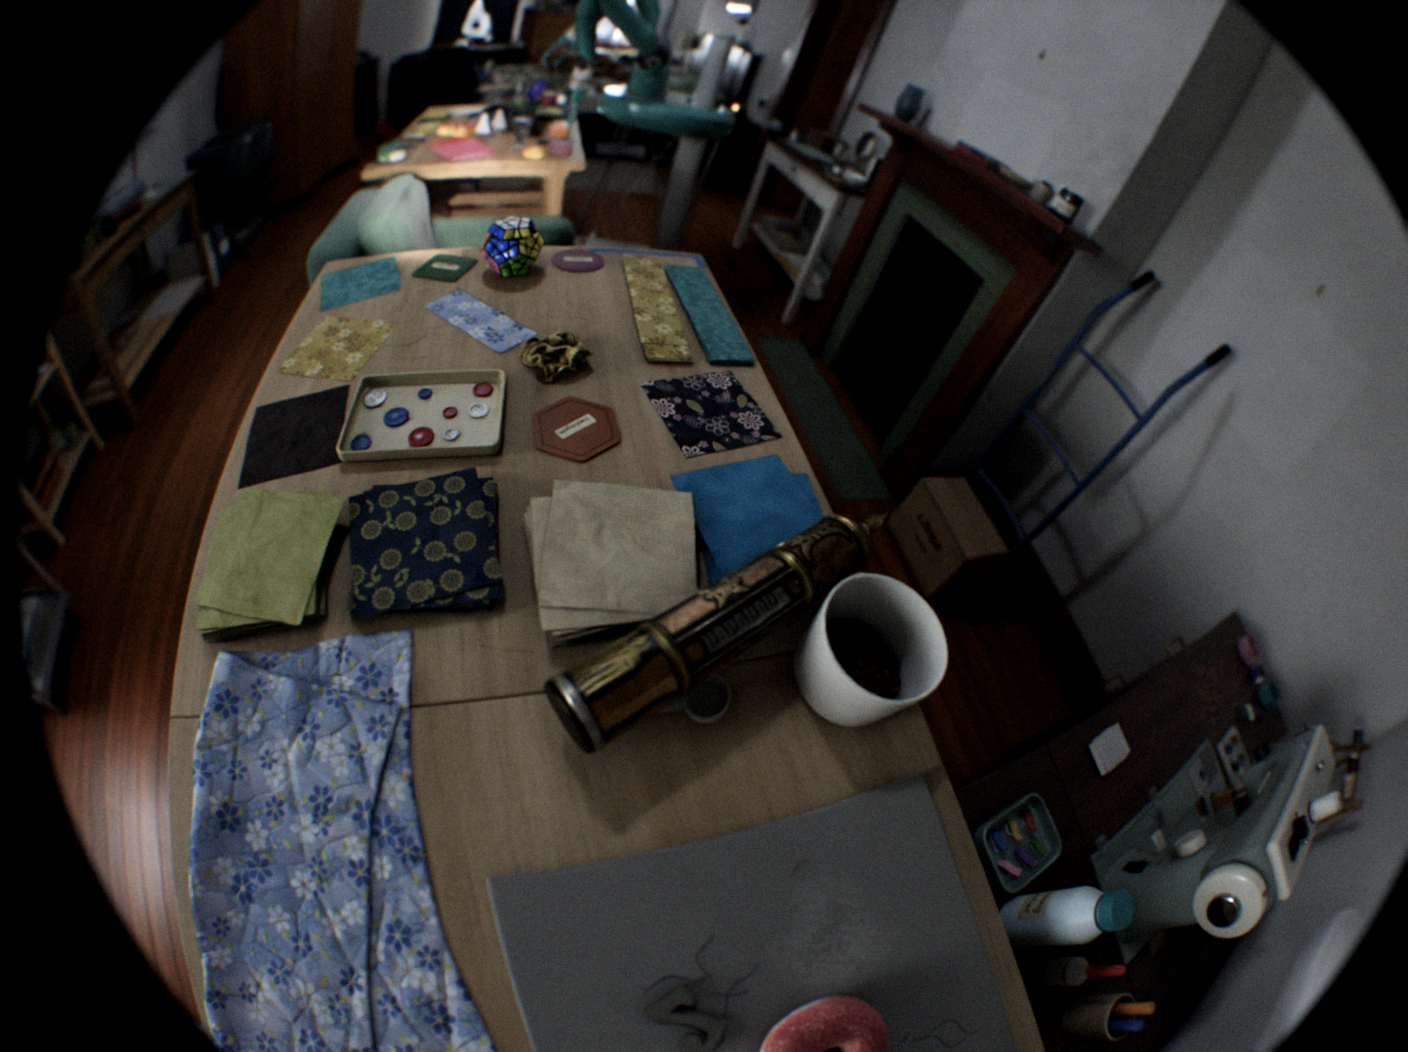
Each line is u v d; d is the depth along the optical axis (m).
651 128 1.423
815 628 0.389
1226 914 0.277
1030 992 0.376
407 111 3.317
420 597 0.356
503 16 3.492
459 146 1.274
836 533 0.437
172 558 0.936
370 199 0.921
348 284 0.561
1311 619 0.819
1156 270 1.134
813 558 0.415
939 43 1.595
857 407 2.184
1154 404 1.061
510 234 0.597
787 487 0.528
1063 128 1.013
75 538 0.749
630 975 0.253
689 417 0.575
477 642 0.366
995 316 1.386
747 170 3.509
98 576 0.762
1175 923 0.364
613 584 0.404
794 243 2.596
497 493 0.441
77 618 0.630
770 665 0.429
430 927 0.238
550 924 0.259
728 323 0.701
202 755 0.221
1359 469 0.664
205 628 0.263
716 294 0.744
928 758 0.417
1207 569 1.135
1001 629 1.713
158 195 0.818
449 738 0.318
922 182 1.538
